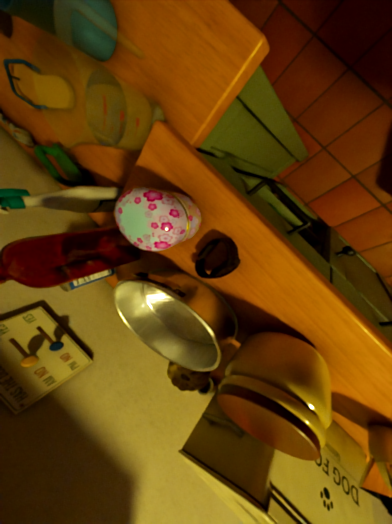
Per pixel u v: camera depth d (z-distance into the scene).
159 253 0.317
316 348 0.240
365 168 0.707
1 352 0.320
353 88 0.627
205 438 0.266
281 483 0.193
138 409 0.391
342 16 0.570
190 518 0.341
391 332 0.301
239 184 0.301
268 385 0.174
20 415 0.300
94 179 0.491
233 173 0.323
